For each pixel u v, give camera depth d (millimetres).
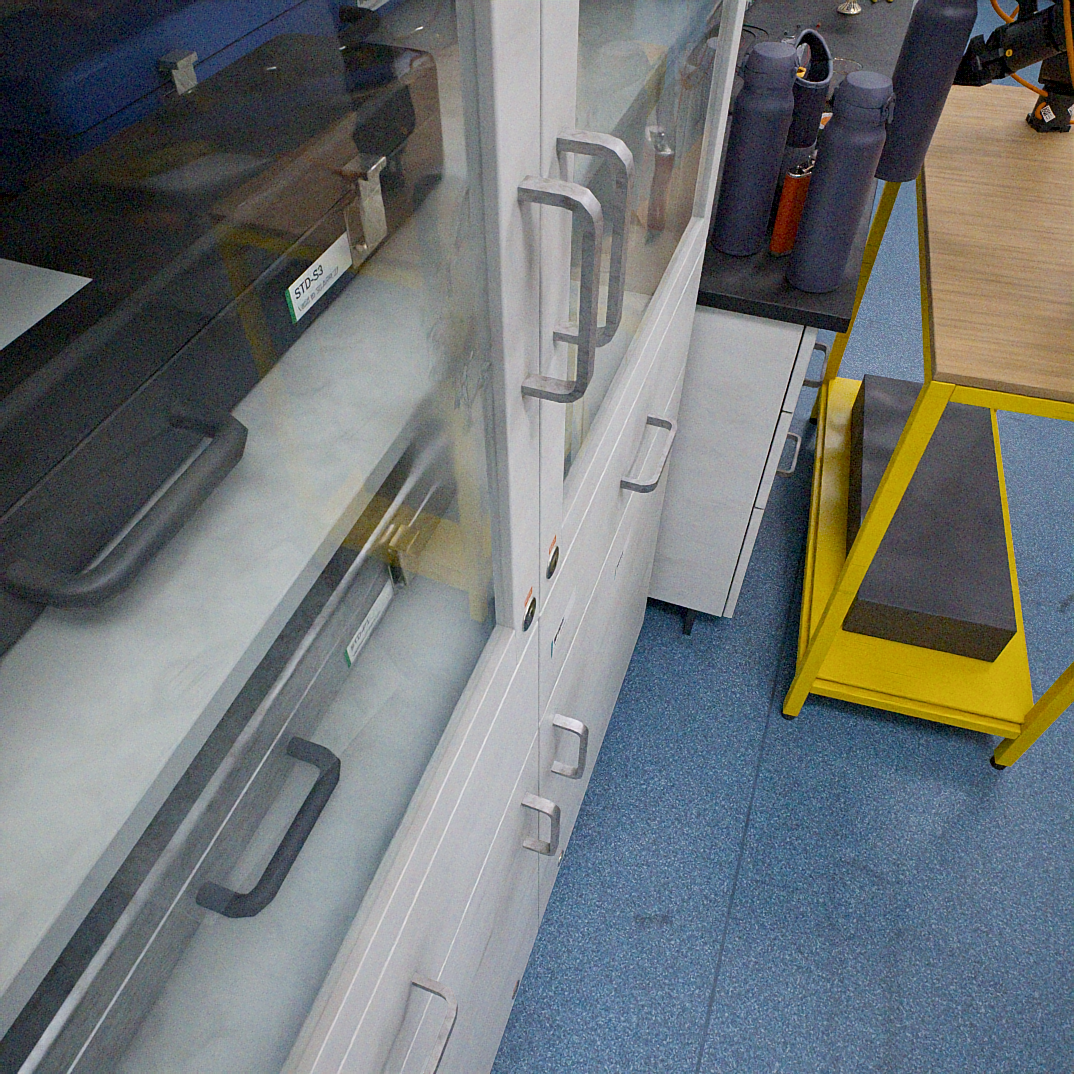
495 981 973
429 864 536
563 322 488
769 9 1886
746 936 1341
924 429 1036
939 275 1105
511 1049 1238
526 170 372
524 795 820
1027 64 1078
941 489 1653
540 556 610
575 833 1452
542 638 696
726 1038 1247
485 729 584
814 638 1406
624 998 1282
